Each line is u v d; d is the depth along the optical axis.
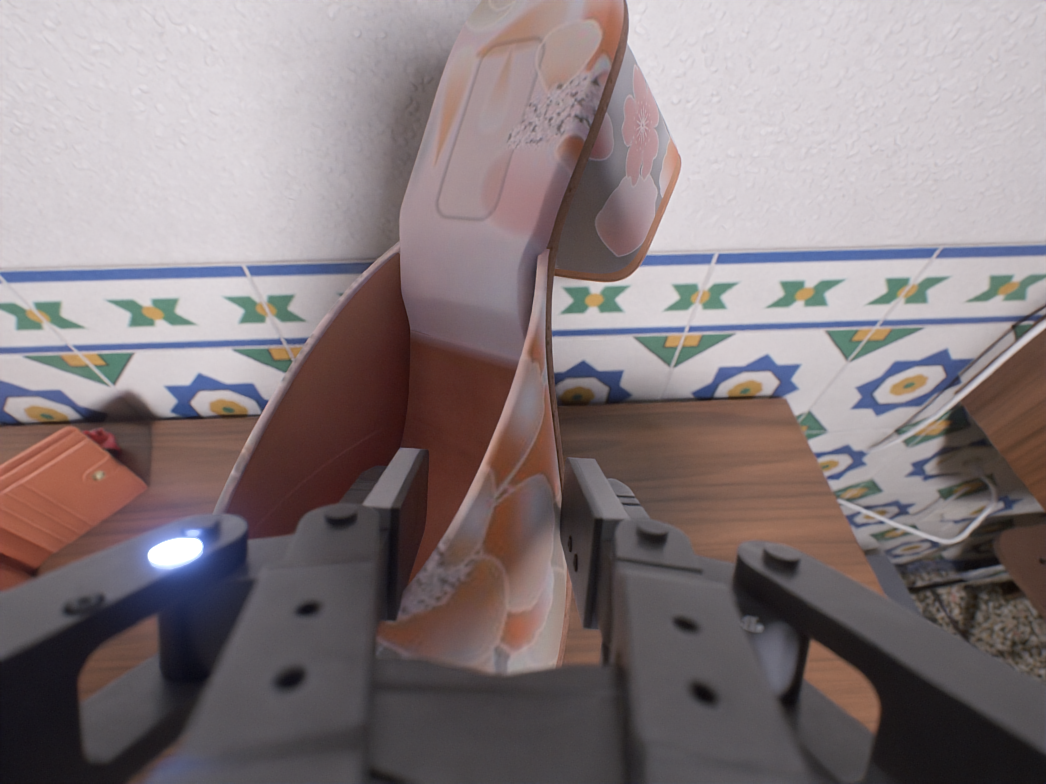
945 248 0.426
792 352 0.526
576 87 0.114
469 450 0.146
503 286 0.121
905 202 0.394
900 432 0.670
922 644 0.057
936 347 0.531
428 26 0.286
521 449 0.109
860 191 0.384
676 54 0.303
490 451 0.102
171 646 0.067
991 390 0.555
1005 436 0.541
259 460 0.131
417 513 0.108
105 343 0.464
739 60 0.308
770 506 0.485
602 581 0.084
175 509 0.480
